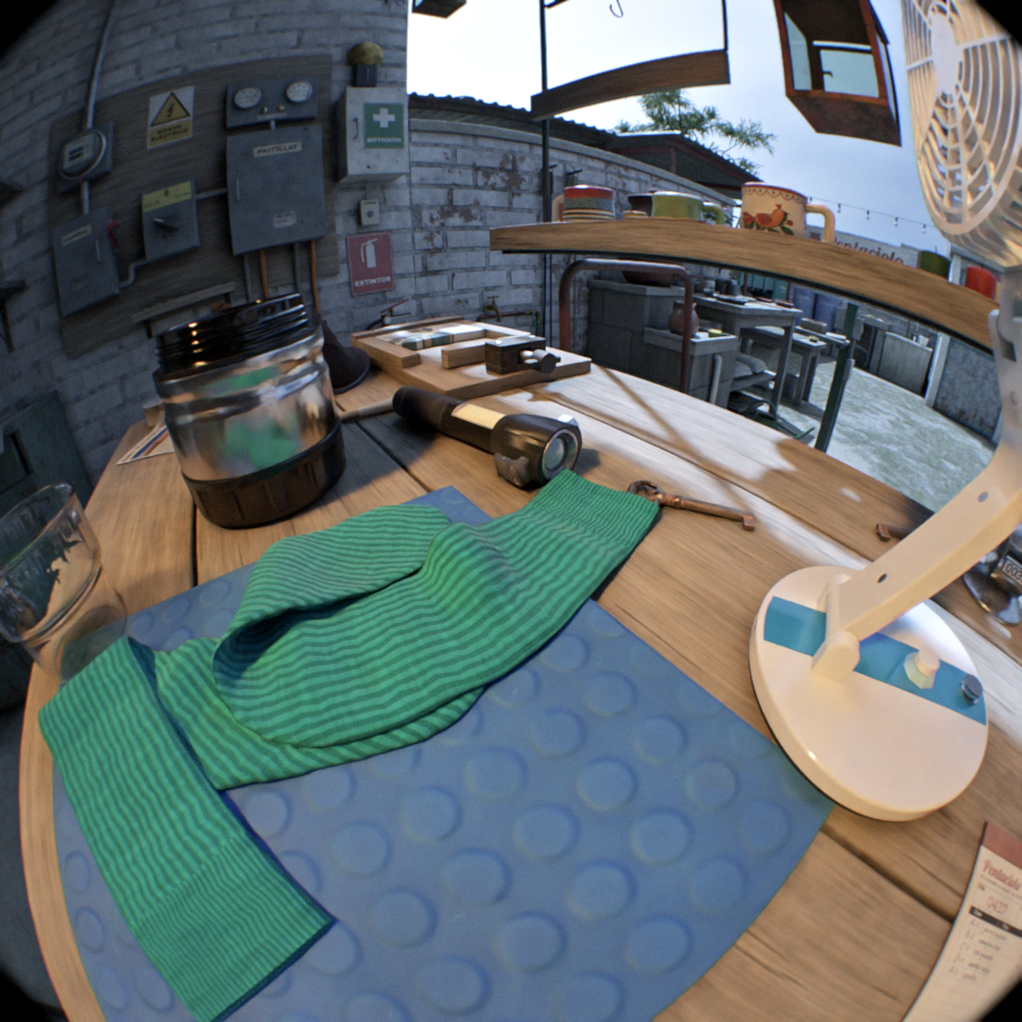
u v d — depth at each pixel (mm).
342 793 107
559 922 76
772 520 232
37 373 719
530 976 62
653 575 197
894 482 1931
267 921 64
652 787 109
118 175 599
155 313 881
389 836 97
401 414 356
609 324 2018
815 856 80
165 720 108
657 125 8504
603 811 104
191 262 945
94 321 801
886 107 161
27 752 80
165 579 191
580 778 114
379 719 123
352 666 141
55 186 441
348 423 365
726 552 209
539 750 123
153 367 1036
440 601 166
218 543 220
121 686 113
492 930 74
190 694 122
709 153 3168
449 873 88
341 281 1329
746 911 69
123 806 77
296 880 80
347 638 151
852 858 75
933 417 3289
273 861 82
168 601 170
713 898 76
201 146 737
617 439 324
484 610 159
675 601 182
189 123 655
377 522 220
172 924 51
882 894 58
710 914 72
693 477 275
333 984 54
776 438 335
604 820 101
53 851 51
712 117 8178
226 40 515
